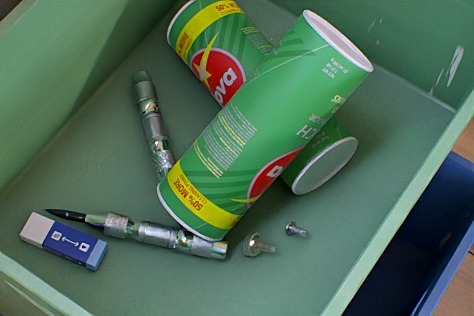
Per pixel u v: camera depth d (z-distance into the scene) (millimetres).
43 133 771
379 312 927
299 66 665
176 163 730
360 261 582
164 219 766
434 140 820
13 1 771
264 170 697
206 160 700
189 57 792
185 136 803
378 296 935
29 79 700
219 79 773
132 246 754
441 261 857
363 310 927
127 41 815
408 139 819
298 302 743
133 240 756
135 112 809
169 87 823
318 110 678
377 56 842
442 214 889
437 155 621
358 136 816
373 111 829
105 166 784
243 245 745
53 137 789
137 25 815
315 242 768
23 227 753
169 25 797
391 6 784
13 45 654
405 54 819
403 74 840
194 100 819
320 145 733
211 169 698
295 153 703
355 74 669
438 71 810
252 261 756
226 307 737
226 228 727
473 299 1131
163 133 783
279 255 760
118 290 736
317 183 790
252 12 867
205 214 709
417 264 953
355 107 829
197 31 780
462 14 744
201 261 752
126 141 796
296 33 671
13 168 758
